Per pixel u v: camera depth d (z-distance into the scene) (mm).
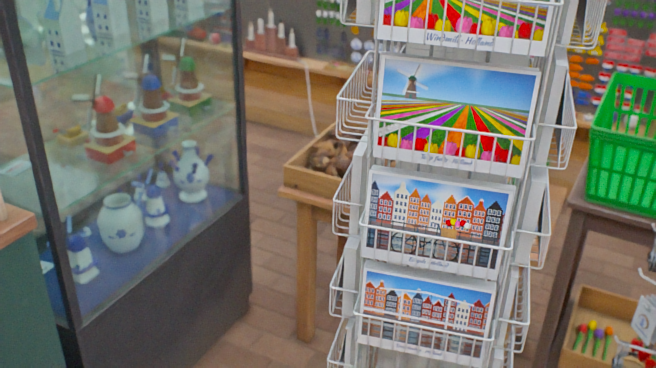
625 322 2110
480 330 739
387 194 692
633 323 1157
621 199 1642
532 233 696
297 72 3606
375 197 697
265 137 3722
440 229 692
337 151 2080
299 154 2045
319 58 3512
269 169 3397
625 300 2087
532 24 561
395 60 624
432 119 637
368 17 635
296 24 3483
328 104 3612
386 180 687
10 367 1388
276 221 2974
